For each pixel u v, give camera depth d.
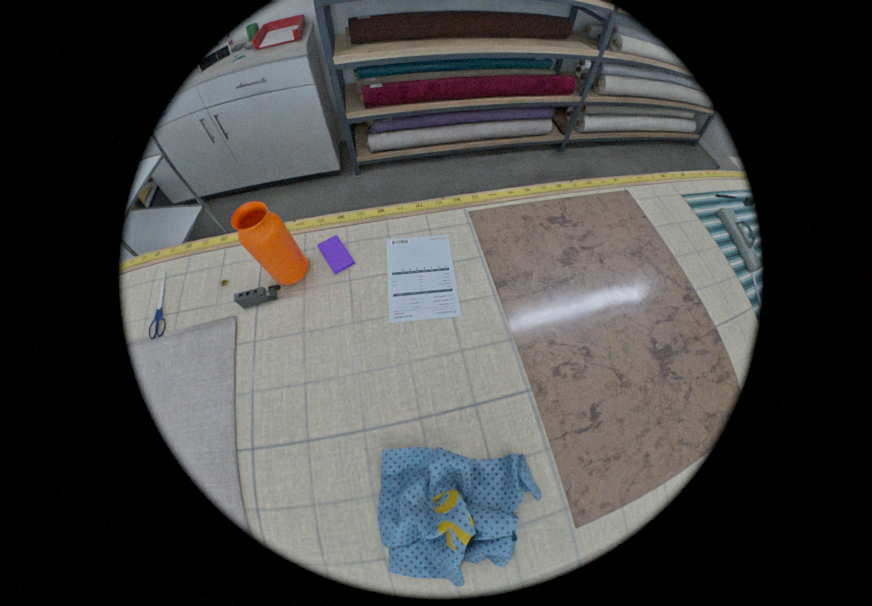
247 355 0.510
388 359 0.520
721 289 0.619
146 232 1.244
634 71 1.855
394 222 0.682
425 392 0.493
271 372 0.498
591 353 0.535
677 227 0.714
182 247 0.628
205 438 0.425
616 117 2.133
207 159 1.586
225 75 1.218
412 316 0.562
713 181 0.837
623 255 0.655
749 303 0.601
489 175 2.089
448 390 0.496
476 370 0.515
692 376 0.511
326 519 0.387
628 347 0.542
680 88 1.913
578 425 0.469
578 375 0.513
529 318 0.568
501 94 1.762
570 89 1.801
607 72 1.841
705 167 2.348
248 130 1.521
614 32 1.571
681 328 0.564
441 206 0.713
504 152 2.234
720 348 0.540
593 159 2.252
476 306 0.579
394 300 0.578
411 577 0.350
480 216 0.699
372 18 1.368
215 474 0.397
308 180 2.010
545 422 0.471
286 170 1.831
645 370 0.518
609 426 0.467
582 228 0.692
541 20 1.513
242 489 0.396
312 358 0.515
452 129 1.946
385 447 0.447
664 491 0.406
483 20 1.467
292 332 0.538
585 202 0.738
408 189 1.988
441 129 1.936
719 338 0.552
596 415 0.477
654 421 0.470
